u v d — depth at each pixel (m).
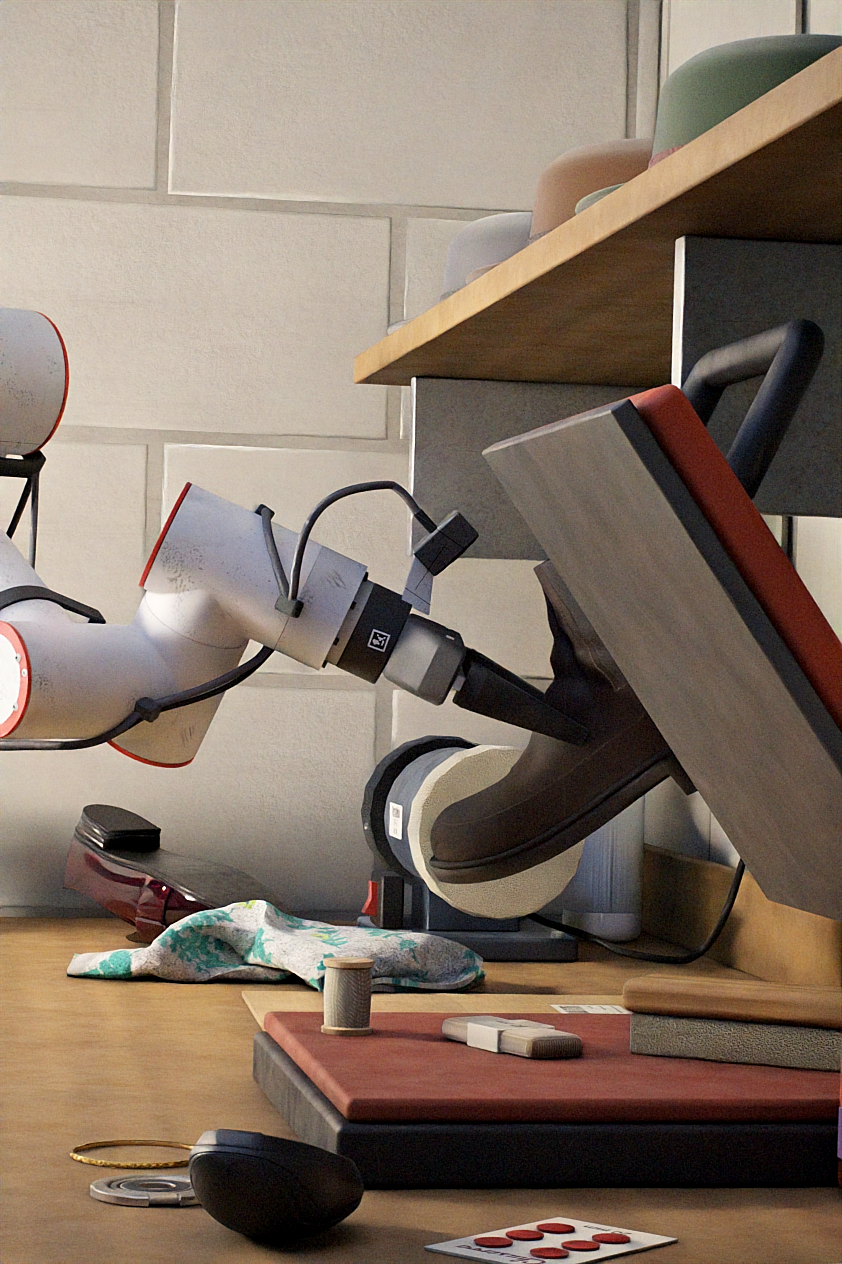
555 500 1.600
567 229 1.791
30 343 2.255
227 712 2.718
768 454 1.462
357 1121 1.358
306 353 2.732
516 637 2.766
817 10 2.298
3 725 1.904
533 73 2.771
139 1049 1.804
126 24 2.703
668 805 2.682
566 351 2.326
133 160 2.704
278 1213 1.204
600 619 1.679
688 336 1.671
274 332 2.727
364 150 2.741
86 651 1.925
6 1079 1.664
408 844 2.411
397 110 2.748
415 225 2.751
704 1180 1.382
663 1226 1.286
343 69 2.739
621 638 1.659
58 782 2.689
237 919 2.195
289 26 2.730
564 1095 1.387
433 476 2.569
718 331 1.674
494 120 2.764
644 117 2.790
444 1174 1.359
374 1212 1.299
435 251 2.755
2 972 2.205
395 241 2.749
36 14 2.688
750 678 1.450
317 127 2.734
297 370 2.731
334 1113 1.388
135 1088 1.644
